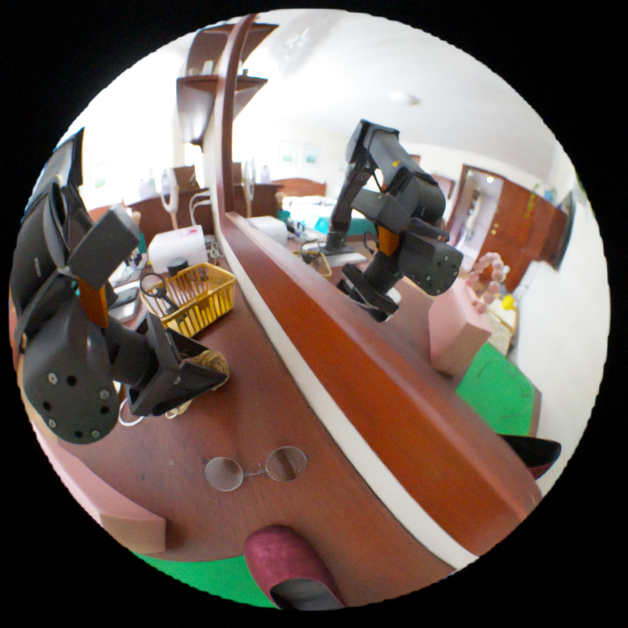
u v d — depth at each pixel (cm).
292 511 13.4
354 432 16.3
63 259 6.2
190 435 18.5
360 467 17.4
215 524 10.5
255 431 20.7
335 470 17.6
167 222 69.0
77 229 15.4
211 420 20.8
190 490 13.1
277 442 19.9
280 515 12.9
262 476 16.3
